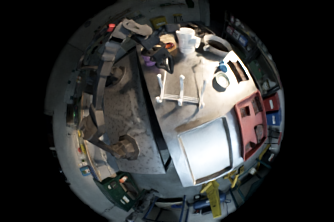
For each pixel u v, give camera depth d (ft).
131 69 1.909
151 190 3.787
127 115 1.769
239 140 0.882
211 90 1.116
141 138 1.620
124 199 2.037
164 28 0.392
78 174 1.255
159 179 3.945
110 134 1.899
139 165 1.580
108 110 1.996
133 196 3.876
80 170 1.499
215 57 1.114
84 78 2.851
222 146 0.967
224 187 2.528
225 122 0.949
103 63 0.366
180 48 1.217
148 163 1.528
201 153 1.054
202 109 1.135
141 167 1.563
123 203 1.711
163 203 2.903
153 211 2.575
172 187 3.647
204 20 3.242
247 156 0.688
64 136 1.527
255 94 0.789
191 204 2.796
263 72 1.323
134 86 1.798
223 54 0.959
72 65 2.163
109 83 2.092
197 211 1.428
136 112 1.707
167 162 1.843
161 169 1.440
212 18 3.634
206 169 0.984
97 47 3.454
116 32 0.263
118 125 1.827
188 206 2.582
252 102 0.816
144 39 0.430
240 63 0.860
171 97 1.278
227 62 1.034
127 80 1.892
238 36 1.378
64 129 1.674
